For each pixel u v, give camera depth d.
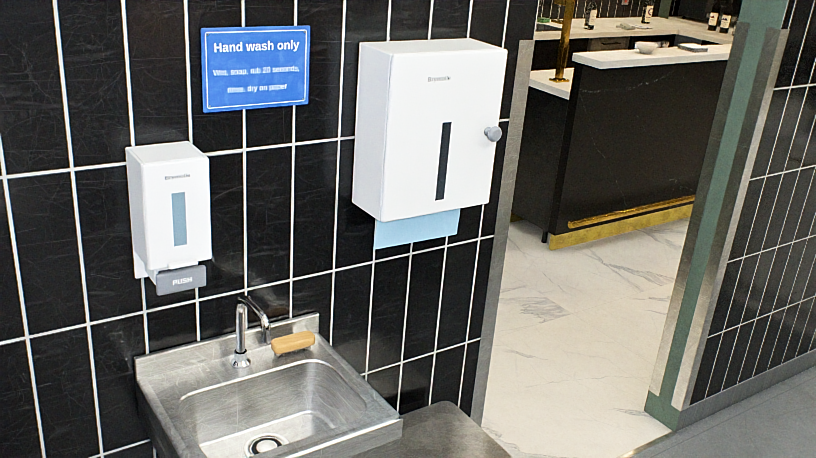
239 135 1.460
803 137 2.643
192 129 1.404
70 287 1.385
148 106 1.343
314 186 1.598
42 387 1.427
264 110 1.470
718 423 3.002
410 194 1.582
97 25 1.247
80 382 1.466
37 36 1.205
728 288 2.743
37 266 1.338
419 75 1.483
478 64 1.554
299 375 1.628
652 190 4.677
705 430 2.954
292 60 1.457
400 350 1.922
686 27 6.770
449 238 1.873
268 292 1.632
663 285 4.080
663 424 2.966
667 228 4.826
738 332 2.914
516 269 4.116
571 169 4.188
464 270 1.945
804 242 2.941
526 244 4.427
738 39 2.445
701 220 2.671
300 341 1.631
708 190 2.628
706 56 4.292
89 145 1.311
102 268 1.406
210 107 1.401
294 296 1.675
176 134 1.390
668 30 6.548
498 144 1.848
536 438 2.829
